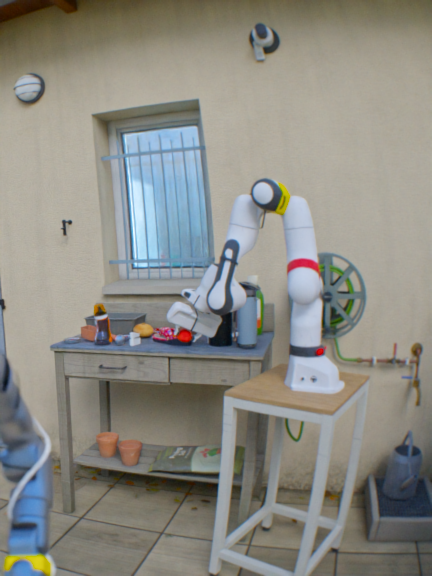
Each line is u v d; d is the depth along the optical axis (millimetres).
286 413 1345
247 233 1526
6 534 2138
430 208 1602
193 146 2283
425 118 1512
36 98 2594
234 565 1678
